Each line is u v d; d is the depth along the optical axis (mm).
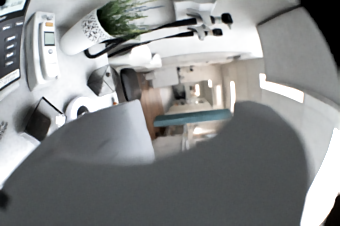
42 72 161
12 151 130
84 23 192
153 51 1011
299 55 129
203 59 2094
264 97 1593
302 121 672
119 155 78
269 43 283
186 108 5469
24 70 149
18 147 147
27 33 106
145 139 106
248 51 1035
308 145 551
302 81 164
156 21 404
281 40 192
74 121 54
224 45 891
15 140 141
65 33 222
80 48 262
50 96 239
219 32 347
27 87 168
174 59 1778
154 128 3667
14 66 99
